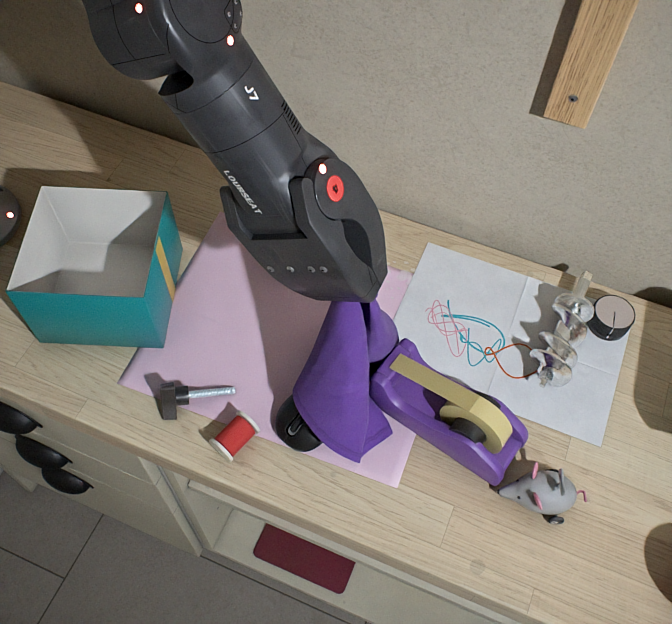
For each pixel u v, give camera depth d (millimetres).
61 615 1464
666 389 749
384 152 809
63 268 808
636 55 600
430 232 848
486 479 688
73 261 813
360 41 700
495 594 642
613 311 766
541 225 803
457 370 755
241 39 450
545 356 720
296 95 793
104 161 895
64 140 912
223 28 430
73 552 1528
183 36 410
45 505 1578
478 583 647
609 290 811
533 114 688
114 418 721
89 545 1536
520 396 741
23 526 1554
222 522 1372
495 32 635
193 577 1506
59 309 703
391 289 806
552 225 796
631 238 765
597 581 650
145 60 433
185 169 891
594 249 800
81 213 782
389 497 686
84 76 914
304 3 691
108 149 906
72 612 1467
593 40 587
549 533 671
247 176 486
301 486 689
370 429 710
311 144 504
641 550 664
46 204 761
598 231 776
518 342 774
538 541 667
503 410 680
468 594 658
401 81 719
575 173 725
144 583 1499
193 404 730
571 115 652
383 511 679
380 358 698
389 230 849
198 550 1360
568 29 605
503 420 658
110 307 695
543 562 657
